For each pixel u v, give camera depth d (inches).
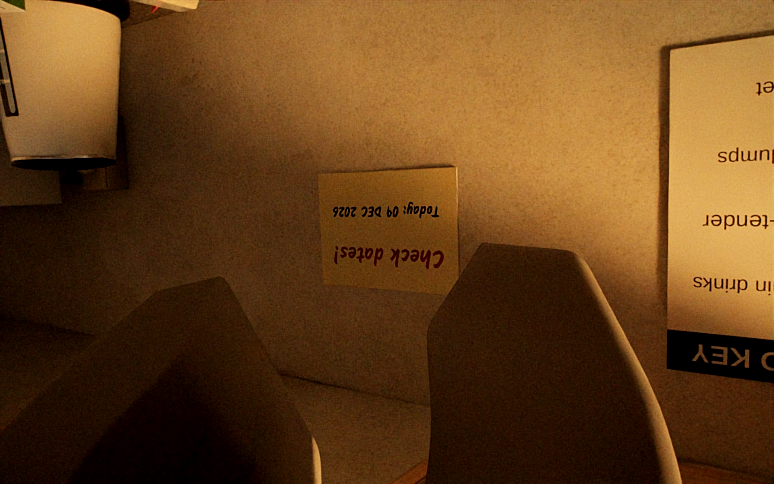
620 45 21.87
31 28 28.10
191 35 35.22
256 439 4.37
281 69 31.46
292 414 5.32
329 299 31.22
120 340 3.84
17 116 28.96
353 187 29.40
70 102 29.24
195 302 4.06
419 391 28.57
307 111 30.74
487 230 25.67
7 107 29.03
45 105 28.85
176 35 35.99
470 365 2.95
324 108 30.08
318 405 28.56
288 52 31.05
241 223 34.45
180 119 36.60
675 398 22.06
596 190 22.90
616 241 22.67
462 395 2.78
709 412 21.46
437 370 2.95
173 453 3.49
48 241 47.47
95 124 30.16
